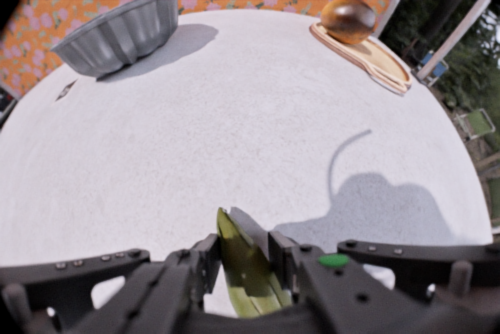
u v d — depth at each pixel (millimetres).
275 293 59
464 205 121
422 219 108
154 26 134
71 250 64
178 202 99
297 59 193
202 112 134
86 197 87
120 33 103
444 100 2088
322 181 116
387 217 107
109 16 73
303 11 348
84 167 97
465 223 107
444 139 182
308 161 122
